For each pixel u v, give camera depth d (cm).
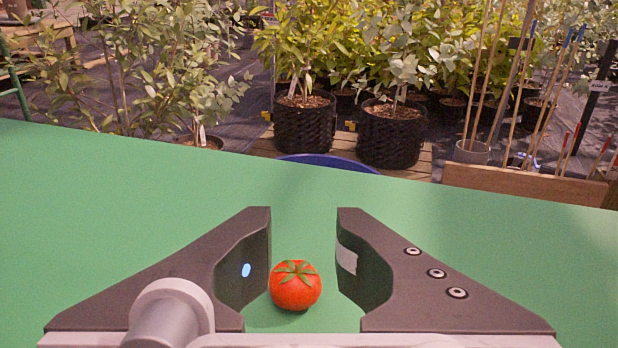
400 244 13.2
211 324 8.6
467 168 134.6
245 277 13.9
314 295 43.7
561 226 61.2
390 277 11.8
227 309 9.6
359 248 13.8
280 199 64.9
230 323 9.1
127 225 57.6
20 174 68.7
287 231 57.7
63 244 53.6
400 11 115.3
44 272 49.0
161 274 11.1
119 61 112.4
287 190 67.3
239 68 416.2
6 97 319.4
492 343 8.7
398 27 119.2
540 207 65.5
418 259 12.2
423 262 12.0
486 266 52.8
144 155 76.3
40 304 44.8
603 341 43.2
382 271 12.3
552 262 54.0
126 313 9.4
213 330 8.8
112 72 387.9
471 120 312.1
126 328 8.9
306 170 73.5
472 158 135.7
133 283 10.6
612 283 50.9
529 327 9.1
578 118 324.4
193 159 75.6
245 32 482.9
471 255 54.6
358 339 6.9
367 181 70.8
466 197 67.4
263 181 69.5
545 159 257.5
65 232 55.8
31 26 349.2
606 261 54.5
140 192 65.2
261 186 68.1
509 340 8.8
